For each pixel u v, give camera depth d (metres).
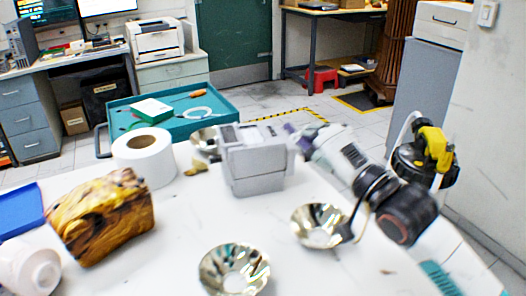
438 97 1.731
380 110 2.979
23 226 0.642
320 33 3.736
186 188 0.785
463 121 1.494
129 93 2.815
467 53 1.371
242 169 0.702
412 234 0.390
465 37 1.474
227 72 3.443
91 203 0.539
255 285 0.521
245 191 0.739
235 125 0.747
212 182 0.804
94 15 2.420
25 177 2.177
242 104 3.166
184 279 0.557
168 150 0.776
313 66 3.132
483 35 1.269
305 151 0.494
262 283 0.507
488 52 1.272
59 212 0.527
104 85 2.674
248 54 3.450
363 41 4.101
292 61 3.757
